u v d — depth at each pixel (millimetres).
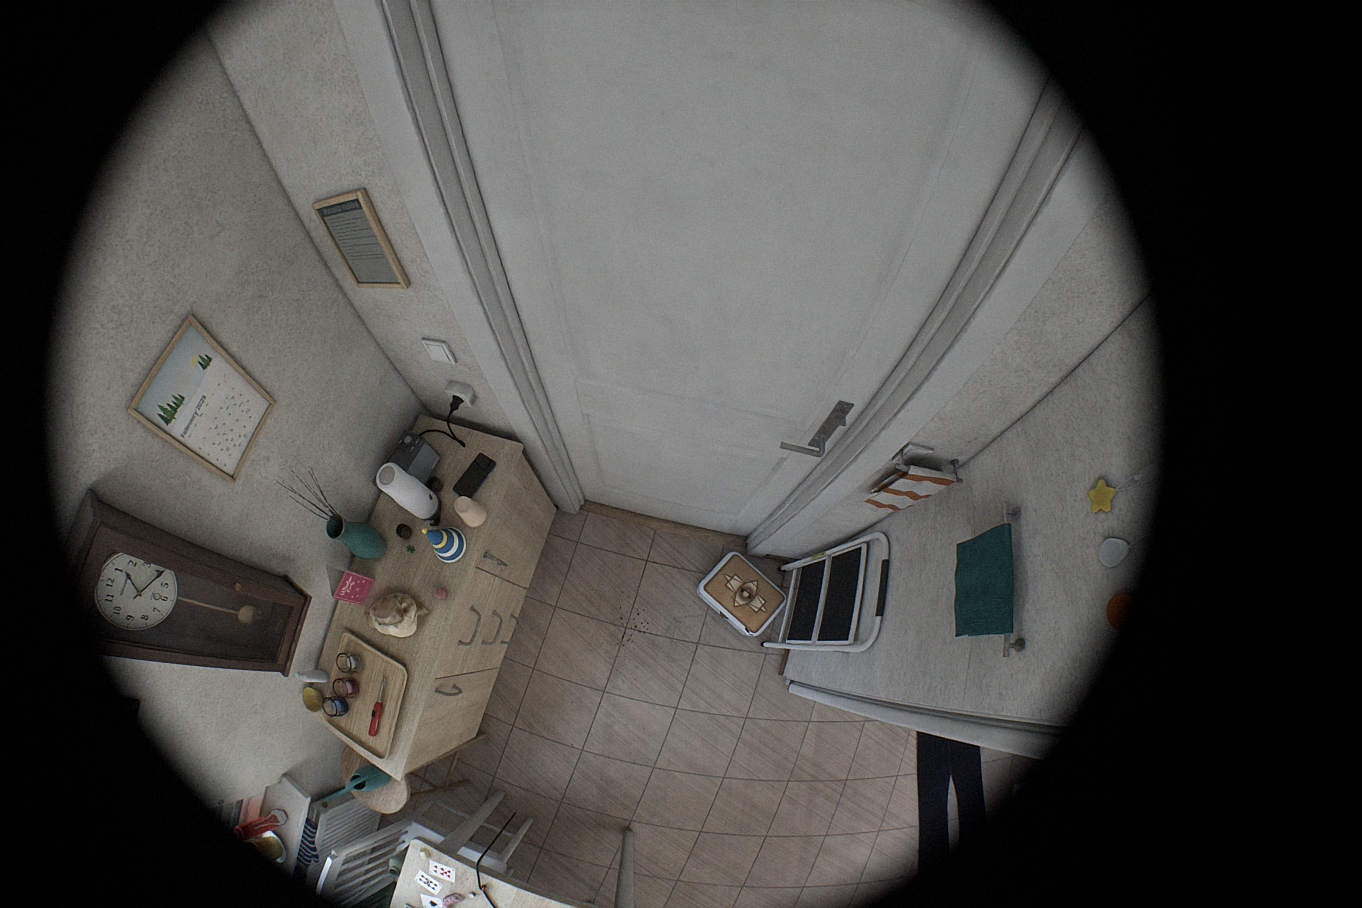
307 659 767
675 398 962
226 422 539
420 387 1185
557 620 1599
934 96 219
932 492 687
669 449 1196
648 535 1790
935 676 466
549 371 1019
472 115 446
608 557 1748
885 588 837
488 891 433
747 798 1000
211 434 501
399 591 951
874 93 259
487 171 541
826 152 360
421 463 1081
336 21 234
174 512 406
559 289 763
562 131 457
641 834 948
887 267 466
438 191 504
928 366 492
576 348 921
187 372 424
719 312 682
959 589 479
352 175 496
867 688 694
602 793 1097
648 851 885
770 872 714
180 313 385
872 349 603
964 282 373
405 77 329
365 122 396
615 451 1324
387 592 948
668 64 330
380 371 1056
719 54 298
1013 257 260
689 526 1789
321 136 417
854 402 740
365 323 939
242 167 408
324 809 578
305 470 808
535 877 799
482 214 612
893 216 388
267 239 545
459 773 1144
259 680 565
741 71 310
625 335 819
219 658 396
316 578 849
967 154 248
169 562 328
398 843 617
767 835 853
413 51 309
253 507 632
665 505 1638
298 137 416
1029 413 422
